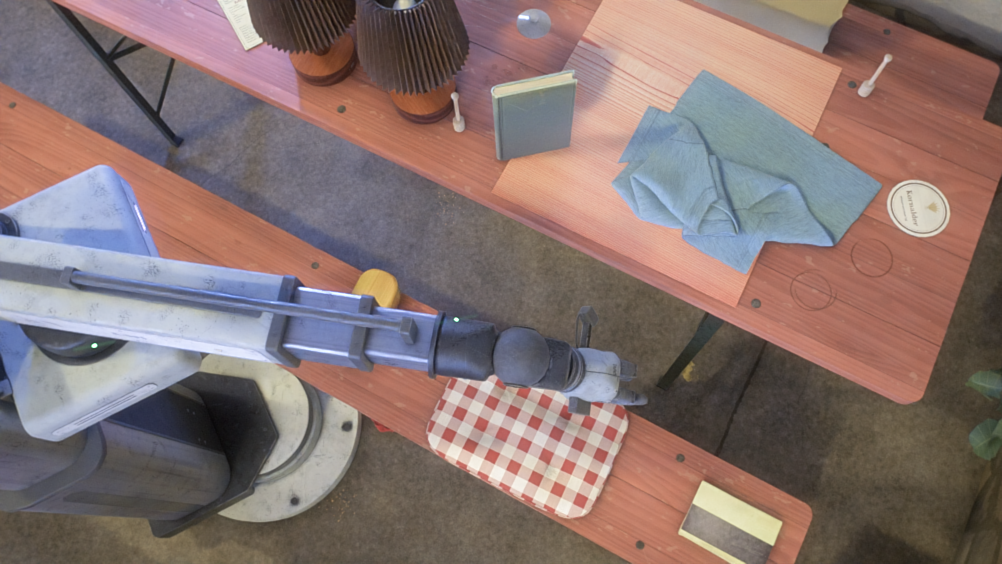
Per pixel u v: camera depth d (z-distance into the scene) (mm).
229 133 2271
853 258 1298
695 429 1971
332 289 1603
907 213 1320
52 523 1925
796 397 1993
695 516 1429
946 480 1919
